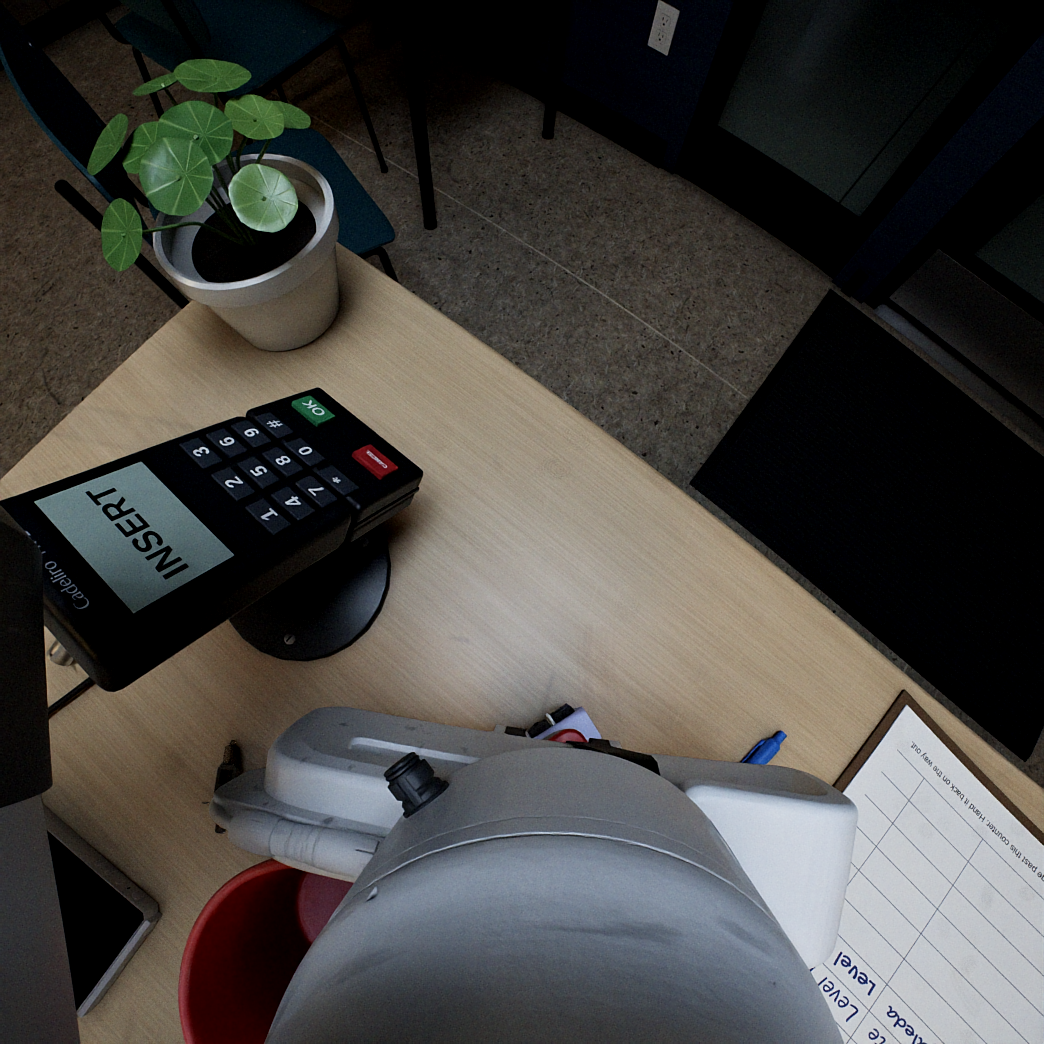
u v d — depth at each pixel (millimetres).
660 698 328
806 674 337
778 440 1437
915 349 1570
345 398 366
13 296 1431
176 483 203
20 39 703
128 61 1706
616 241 1589
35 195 1531
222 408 359
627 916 60
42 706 62
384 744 184
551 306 1509
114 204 246
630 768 113
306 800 150
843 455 1439
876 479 1429
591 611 339
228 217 291
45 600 153
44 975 52
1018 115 1017
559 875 66
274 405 260
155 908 275
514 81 1750
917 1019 282
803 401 1474
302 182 322
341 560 329
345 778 150
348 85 1723
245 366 368
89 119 813
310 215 320
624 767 112
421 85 1123
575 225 1596
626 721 323
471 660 327
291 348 369
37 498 170
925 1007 284
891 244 1387
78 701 304
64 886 265
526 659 330
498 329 1479
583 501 357
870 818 311
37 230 1497
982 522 1420
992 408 1536
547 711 322
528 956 53
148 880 282
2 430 1322
